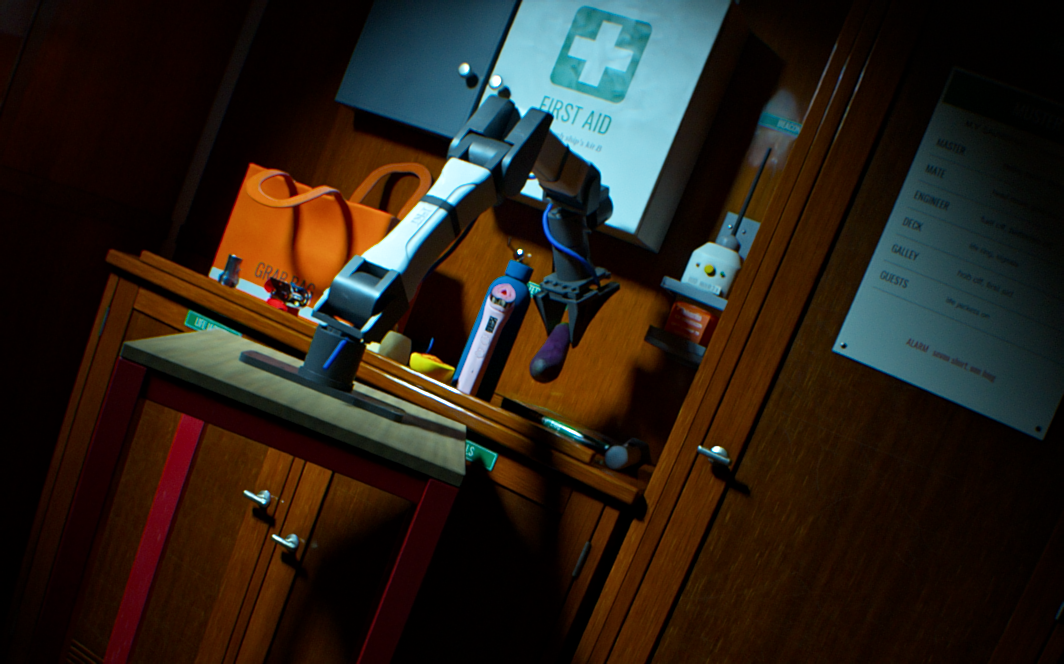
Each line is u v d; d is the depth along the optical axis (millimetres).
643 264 1833
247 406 1049
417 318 2010
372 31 1932
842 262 1295
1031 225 1201
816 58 1695
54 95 1821
